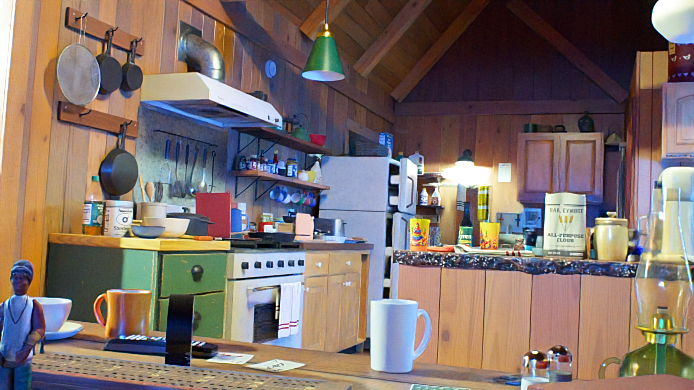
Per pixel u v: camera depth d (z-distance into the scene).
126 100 3.687
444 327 2.605
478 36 8.084
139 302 1.286
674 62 4.775
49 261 3.178
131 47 3.676
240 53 4.838
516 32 7.928
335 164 5.985
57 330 1.257
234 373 0.923
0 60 2.938
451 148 8.106
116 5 3.584
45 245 3.165
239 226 4.344
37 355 0.965
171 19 4.050
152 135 3.904
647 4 7.433
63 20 3.229
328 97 6.414
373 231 5.817
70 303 1.266
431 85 8.247
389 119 8.181
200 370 0.931
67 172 3.287
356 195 5.895
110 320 1.282
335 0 5.652
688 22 2.534
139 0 3.762
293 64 5.628
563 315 2.455
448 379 1.070
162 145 3.996
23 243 3.039
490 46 8.025
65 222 3.283
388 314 1.100
